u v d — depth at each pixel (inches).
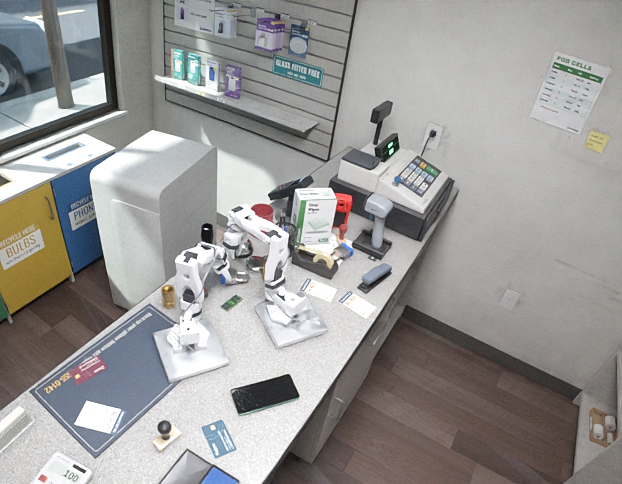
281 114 90.27
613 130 63.22
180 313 49.59
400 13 71.55
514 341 91.38
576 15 58.59
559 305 82.00
